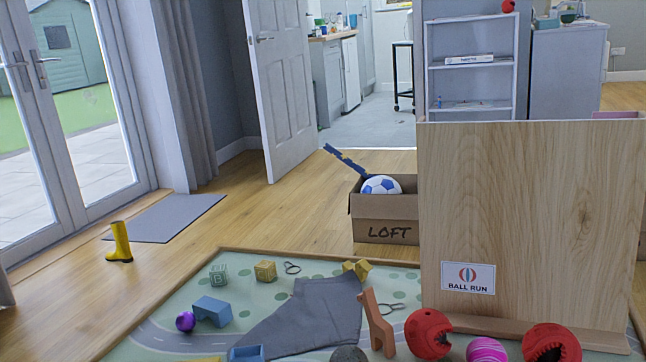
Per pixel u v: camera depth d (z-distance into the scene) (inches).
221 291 44.20
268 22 125.53
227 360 34.98
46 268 96.07
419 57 139.67
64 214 109.22
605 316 32.70
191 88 130.04
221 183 137.10
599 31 124.40
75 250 102.99
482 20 129.78
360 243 92.85
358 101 225.70
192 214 115.55
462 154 32.16
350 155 151.18
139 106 130.15
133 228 110.83
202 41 145.75
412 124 182.82
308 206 113.76
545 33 128.80
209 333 38.29
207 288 44.96
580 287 32.59
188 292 44.61
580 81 129.96
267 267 44.51
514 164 31.22
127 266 93.38
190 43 129.55
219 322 38.50
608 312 32.53
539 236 32.32
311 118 154.81
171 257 95.21
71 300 83.17
